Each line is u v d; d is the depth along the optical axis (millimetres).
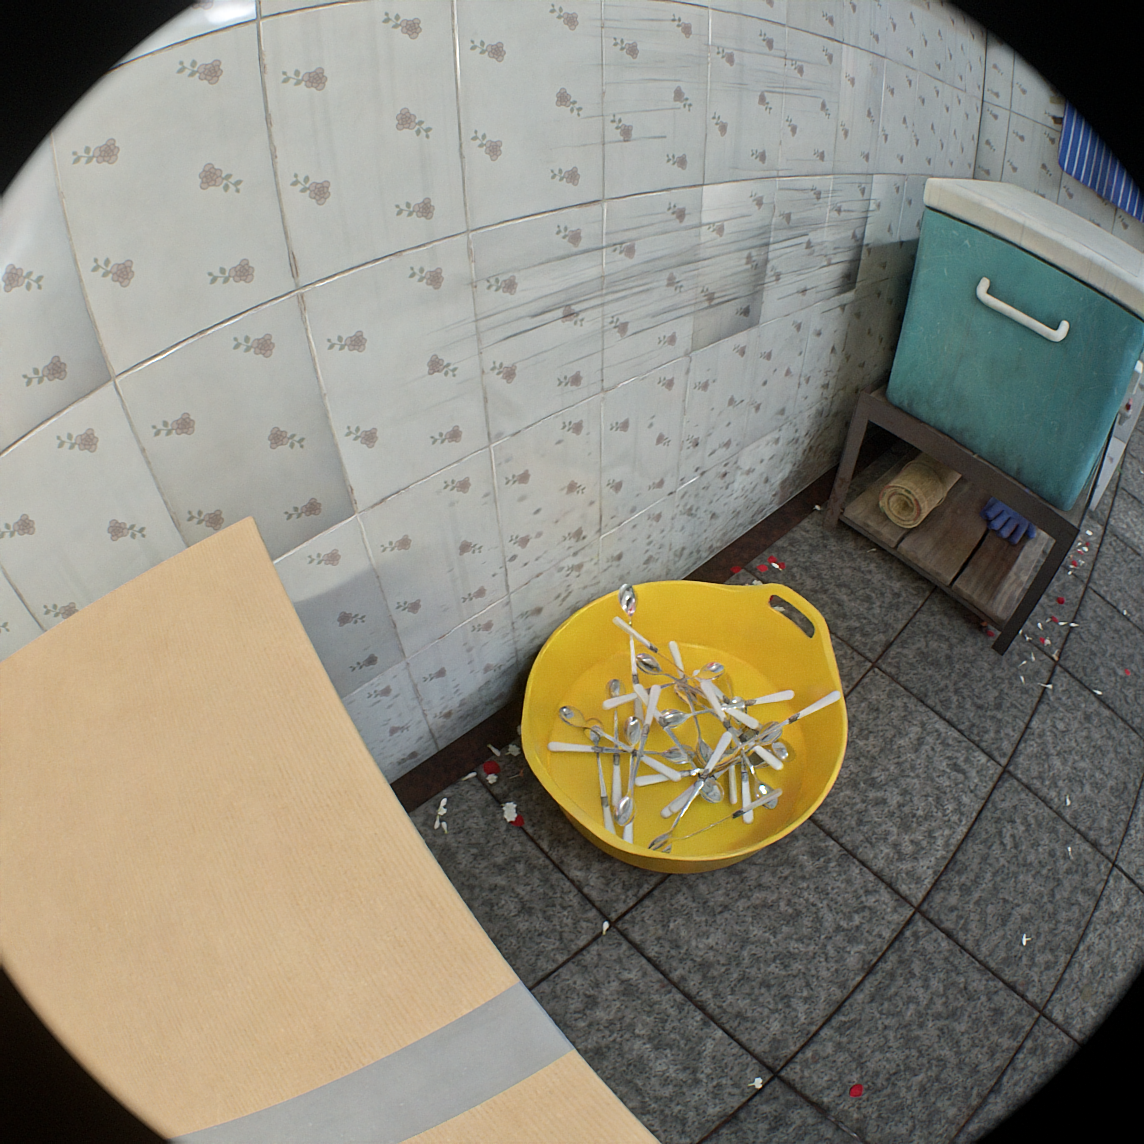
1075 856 712
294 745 245
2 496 320
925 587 1110
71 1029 142
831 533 1212
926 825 795
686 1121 547
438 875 211
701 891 762
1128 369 602
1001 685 949
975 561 1057
